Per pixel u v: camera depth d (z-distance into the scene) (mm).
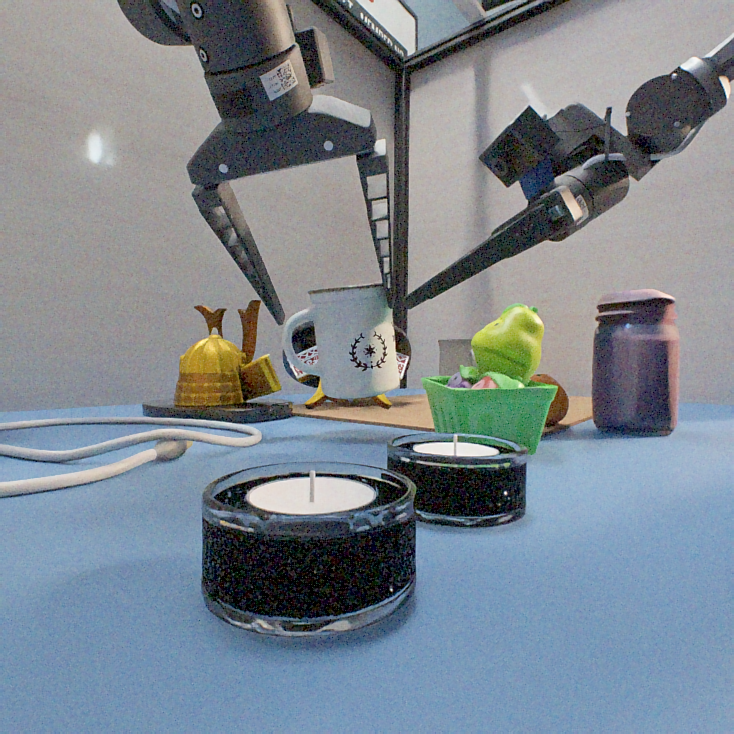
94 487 236
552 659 101
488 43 1067
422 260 1183
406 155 1201
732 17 783
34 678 93
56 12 603
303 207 956
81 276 633
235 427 428
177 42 278
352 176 1076
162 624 113
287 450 342
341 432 434
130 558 151
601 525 187
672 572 145
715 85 400
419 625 114
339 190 1041
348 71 1059
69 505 206
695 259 819
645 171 461
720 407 740
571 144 460
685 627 114
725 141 791
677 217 836
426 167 1175
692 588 134
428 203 1172
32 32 583
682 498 227
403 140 1186
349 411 584
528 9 979
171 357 737
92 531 175
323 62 311
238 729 81
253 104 256
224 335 813
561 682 94
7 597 125
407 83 1198
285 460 307
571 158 464
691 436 429
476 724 83
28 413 558
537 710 86
